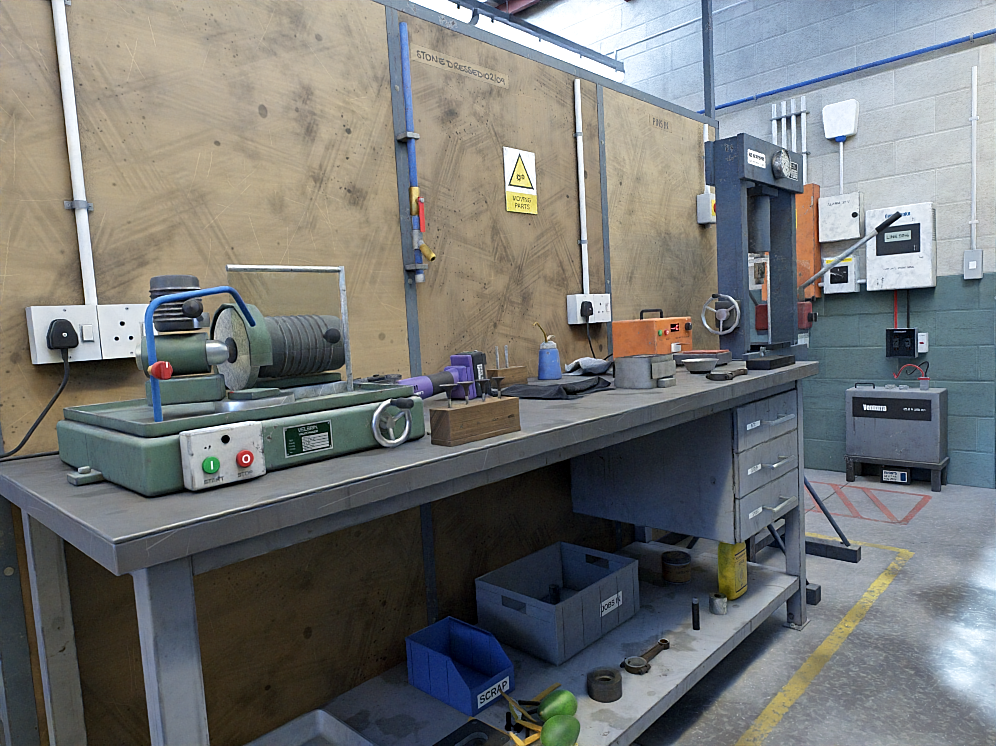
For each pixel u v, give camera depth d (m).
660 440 2.010
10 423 1.188
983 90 3.537
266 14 1.522
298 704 1.614
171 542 0.717
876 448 3.873
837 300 4.141
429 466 0.980
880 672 1.947
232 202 1.473
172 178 1.380
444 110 1.919
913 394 3.714
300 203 1.593
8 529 1.187
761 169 2.498
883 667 1.972
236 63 1.474
